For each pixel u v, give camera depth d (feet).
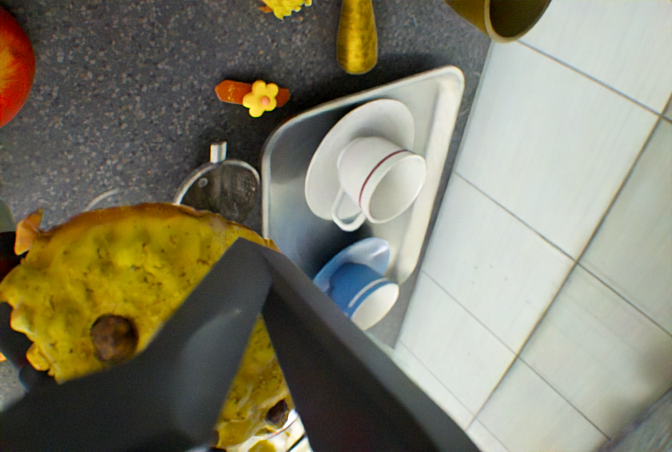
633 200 1.553
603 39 1.434
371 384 0.200
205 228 0.326
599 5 1.401
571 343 1.981
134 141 1.102
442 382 2.853
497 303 2.256
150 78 1.033
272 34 1.162
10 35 0.666
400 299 2.677
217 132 1.241
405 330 2.966
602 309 1.801
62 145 0.991
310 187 1.504
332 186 1.620
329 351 0.222
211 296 0.206
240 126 1.276
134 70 0.997
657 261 1.555
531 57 1.662
